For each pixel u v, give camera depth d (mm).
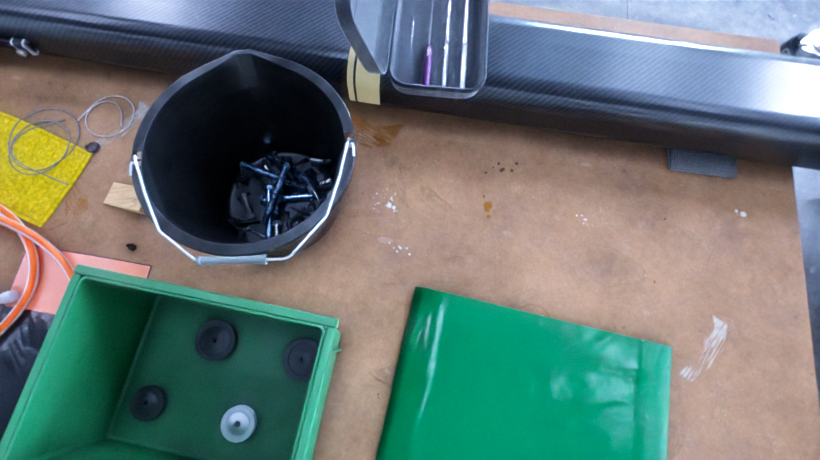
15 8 855
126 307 743
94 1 857
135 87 972
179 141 713
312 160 881
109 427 761
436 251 863
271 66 690
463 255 861
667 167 919
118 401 773
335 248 865
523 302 834
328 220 762
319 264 855
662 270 853
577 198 897
